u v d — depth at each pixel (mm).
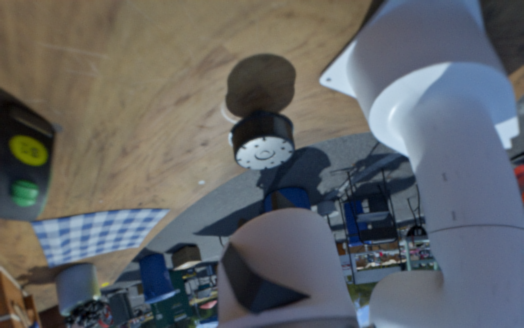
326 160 1167
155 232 303
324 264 70
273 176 1298
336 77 61
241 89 63
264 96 80
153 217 236
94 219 120
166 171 140
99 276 327
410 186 1774
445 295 107
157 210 221
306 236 69
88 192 70
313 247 69
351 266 2436
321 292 65
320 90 82
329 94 88
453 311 100
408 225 4556
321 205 2203
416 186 1712
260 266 68
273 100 89
